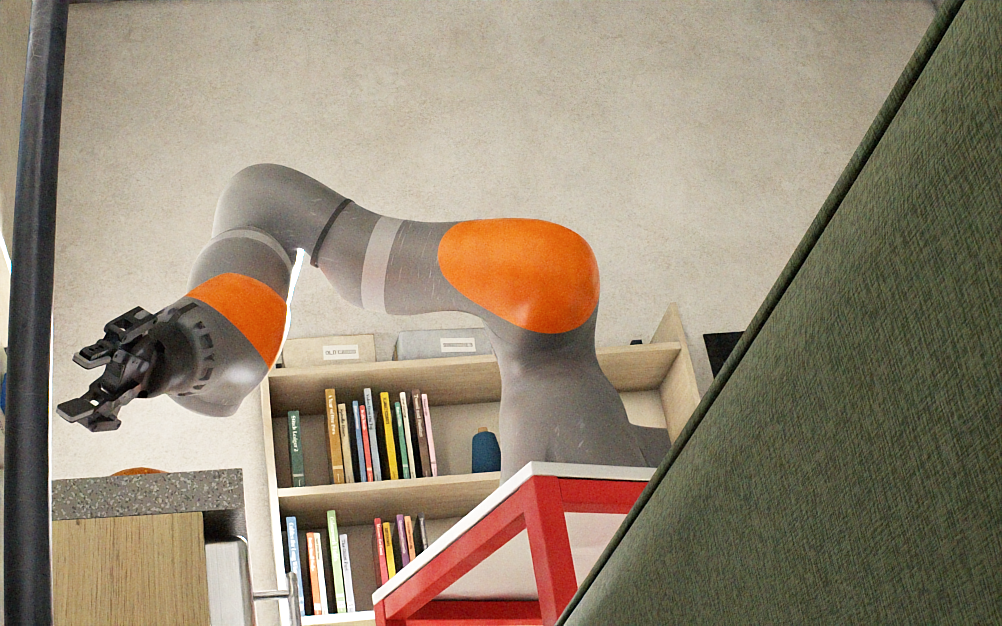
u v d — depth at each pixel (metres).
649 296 3.714
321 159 3.788
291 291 1.636
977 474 0.211
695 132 4.056
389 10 4.129
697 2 4.362
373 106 3.917
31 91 0.606
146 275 3.505
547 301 1.660
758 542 0.316
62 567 1.084
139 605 1.079
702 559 0.358
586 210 3.835
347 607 2.889
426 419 3.150
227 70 3.909
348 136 3.845
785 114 4.158
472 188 3.814
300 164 3.768
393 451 3.090
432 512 3.214
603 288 3.704
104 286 3.468
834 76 4.286
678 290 3.739
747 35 4.318
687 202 3.908
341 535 2.975
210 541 1.144
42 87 0.607
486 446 3.166
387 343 3.511
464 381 3.315
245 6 4.054
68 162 3.655
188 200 3.649
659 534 0.400
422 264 1.719
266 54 3.963
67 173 3.635
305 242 1.763
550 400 1.603
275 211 1.755
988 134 0.203
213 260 1.576
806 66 4.288
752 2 4.407
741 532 0.328
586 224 3.809
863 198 0.260
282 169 1.786
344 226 1.753
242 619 1.111
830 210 0.297
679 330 3.368
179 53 3.918
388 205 3.740
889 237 0.240
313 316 3.519
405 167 3.818
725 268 3.805
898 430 0.239
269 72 3.928
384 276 1.738
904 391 0.236
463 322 3.579
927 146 0.228
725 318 3.715
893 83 4.318
